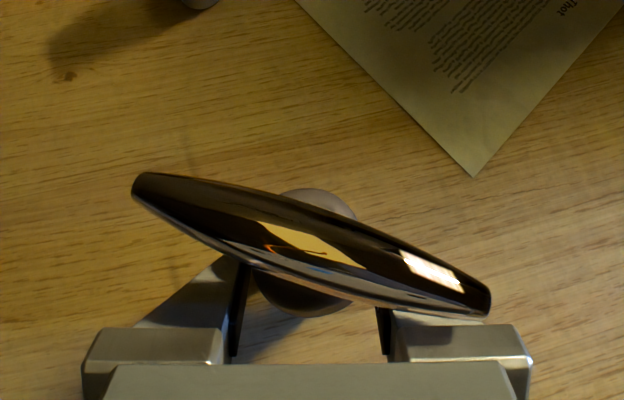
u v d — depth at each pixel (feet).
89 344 0.808
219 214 0.361
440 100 1.023
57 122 0.983
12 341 0.805
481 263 0.884
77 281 0.851
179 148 0.967
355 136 0.988
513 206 0.932
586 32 1.108
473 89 1.036
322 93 1.028
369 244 0.354
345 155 0.969
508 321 0.841
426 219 0.917
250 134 0.984
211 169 0.949
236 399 0.291
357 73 1.052
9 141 0.962
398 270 0.347
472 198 0.937
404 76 1.046
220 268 0.473
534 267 0.883
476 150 0.976
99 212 0.906
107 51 1.059
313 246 0.349
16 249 0.872
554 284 0.870
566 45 1.091
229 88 1.028
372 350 0.817
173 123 0.990
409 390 0.299
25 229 0.888
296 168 0.955
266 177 0.945
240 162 0.957
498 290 0.864
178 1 1.122
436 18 1.114
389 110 1.015
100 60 1.049
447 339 0.366
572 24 1.117
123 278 0.856
